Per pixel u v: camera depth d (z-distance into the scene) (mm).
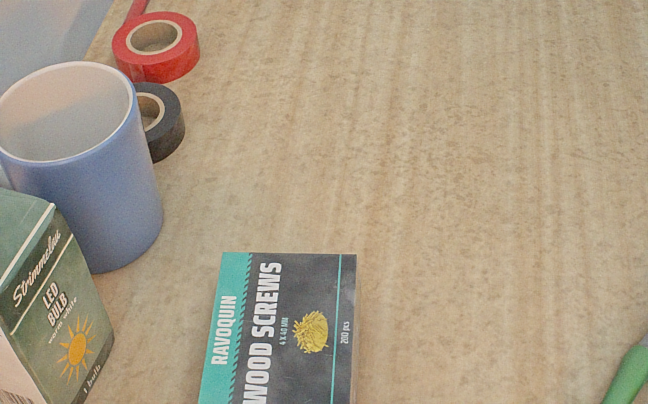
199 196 527
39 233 365
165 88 567
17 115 466
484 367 439
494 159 536
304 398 379
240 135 561
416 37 620
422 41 617
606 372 433
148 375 445
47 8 665
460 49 609
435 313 463
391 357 446
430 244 494
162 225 513
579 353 441
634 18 628
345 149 548
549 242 491
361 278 481
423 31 625
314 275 424
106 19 655
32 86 466
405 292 473
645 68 589
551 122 556
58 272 385
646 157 532
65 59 708
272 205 519
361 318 463
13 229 368
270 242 501
